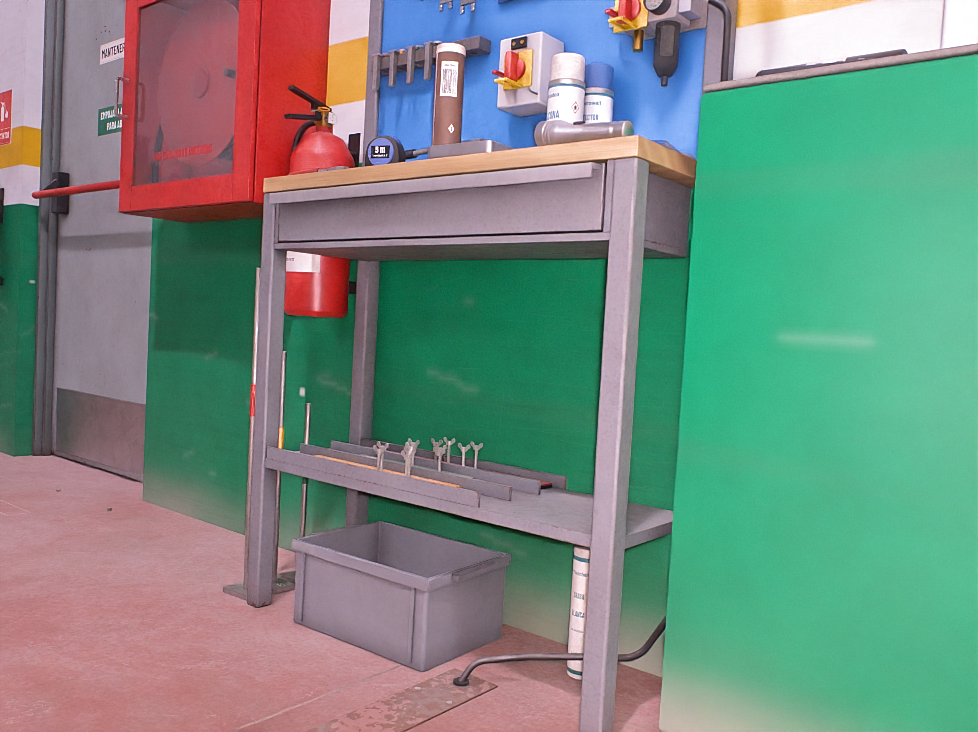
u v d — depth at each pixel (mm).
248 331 2311
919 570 1061
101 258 3107
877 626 1093
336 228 1587
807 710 1150
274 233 1711
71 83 3258
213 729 1234
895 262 1078
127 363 2986
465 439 1808
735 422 1215
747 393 1203
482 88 1711
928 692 1055
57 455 3387
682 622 1268
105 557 2048
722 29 1373
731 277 1218
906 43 1252
